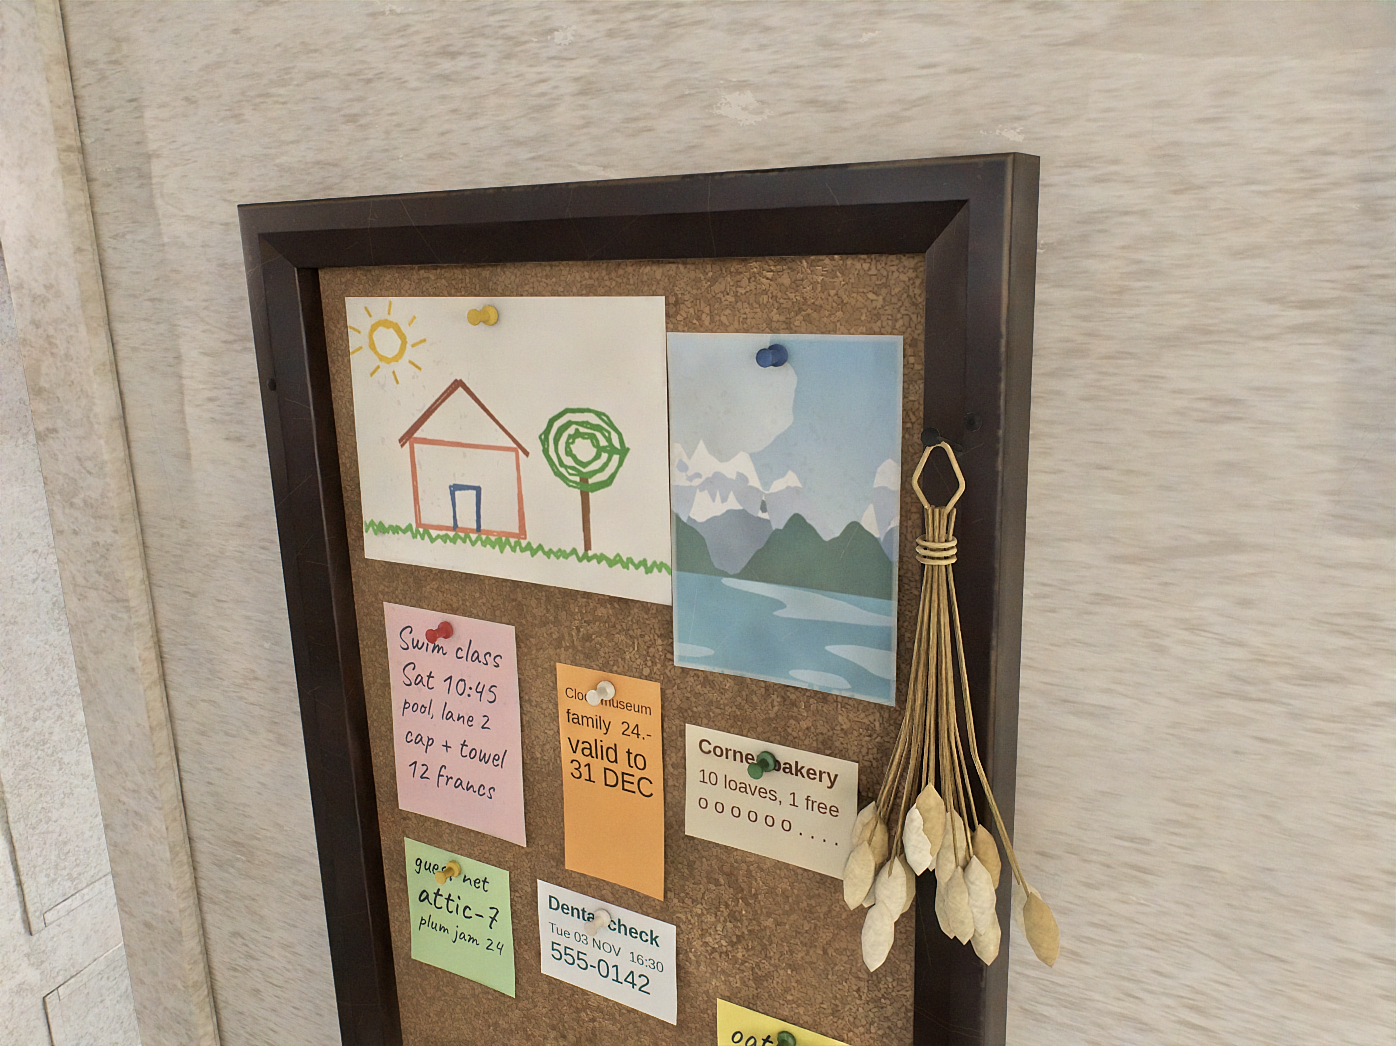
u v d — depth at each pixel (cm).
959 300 39.3
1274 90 36.0
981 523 40.6
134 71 63.5
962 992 45.4
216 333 64.9
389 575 60.0
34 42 64.3
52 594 161.9
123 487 71.0
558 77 49.4
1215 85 36.8
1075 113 39.1
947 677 39.8
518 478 53.6
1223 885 42.5
